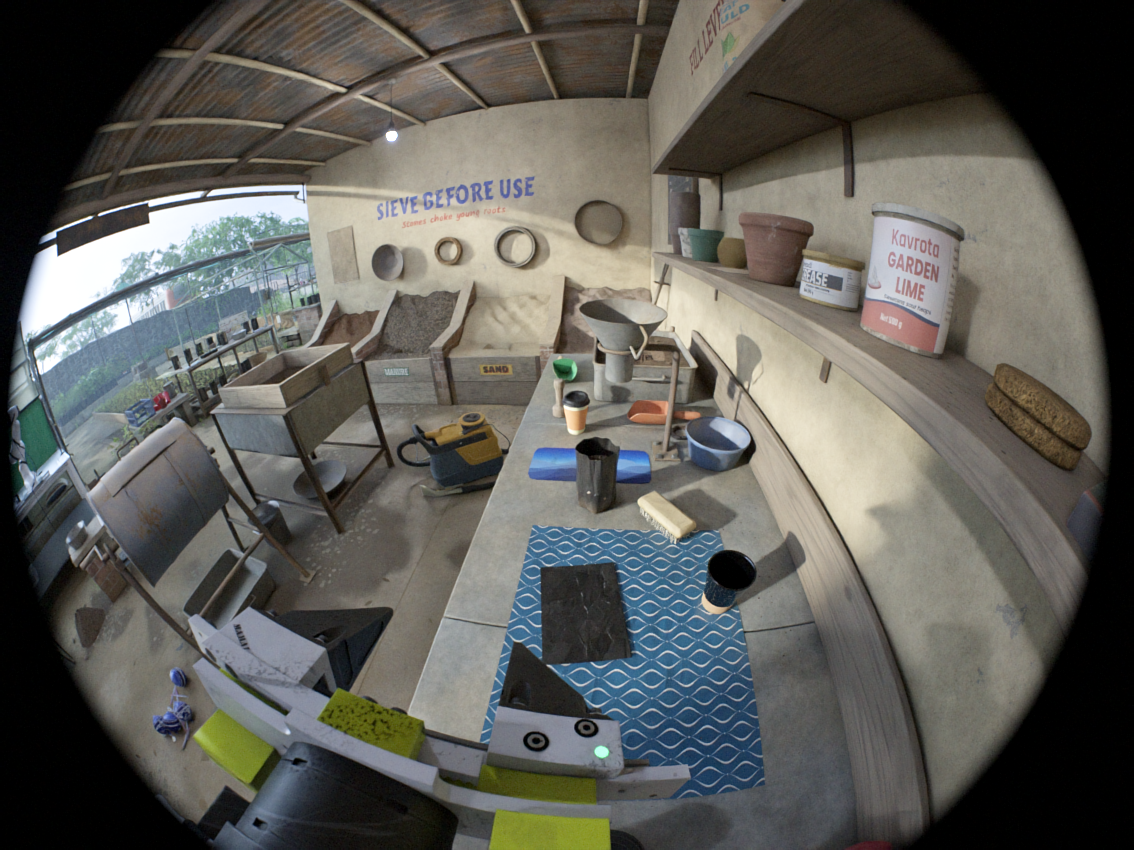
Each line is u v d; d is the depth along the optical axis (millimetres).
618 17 1079
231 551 1336
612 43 1409
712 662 444
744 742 315
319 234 3182
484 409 2974
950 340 241
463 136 2598
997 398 102
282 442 1419
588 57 1626
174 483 793
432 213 3039
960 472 101
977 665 119
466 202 2964
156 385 4652
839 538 463
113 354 6369
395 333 3251
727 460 837
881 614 324
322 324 3444
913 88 122
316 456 2378
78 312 1367
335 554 1584
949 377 159
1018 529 55
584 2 943
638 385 1190
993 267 145
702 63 847
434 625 1282
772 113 384
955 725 102
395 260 3317
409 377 2995
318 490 1565
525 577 623
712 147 683
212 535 1563
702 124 525
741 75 282
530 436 1058
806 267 368
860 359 196
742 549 641
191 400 3362
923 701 174
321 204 2986
